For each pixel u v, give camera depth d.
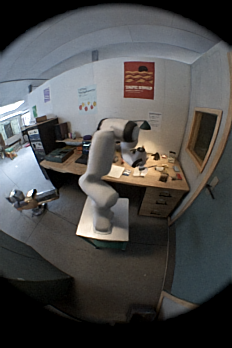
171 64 0.670
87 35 0.350
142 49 0.702
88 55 0.844
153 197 1.045
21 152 3.734
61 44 0.380
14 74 0.432
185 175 1.063
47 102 1.379
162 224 1.216
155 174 1.076
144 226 1.224
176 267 0.491
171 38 0.305
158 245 0.946
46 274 0.290
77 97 1.257
